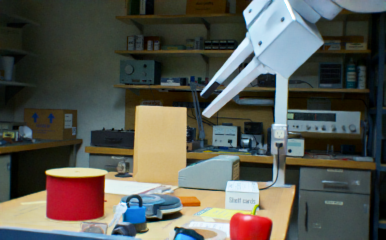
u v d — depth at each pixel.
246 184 1.393
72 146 3.890
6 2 3.974
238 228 0.876
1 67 3.705
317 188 2.814
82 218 1.075
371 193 3.391
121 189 1.504
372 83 3.327
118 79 3.880
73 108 3.985
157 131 1.708
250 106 3.578
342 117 2.845
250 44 0.622
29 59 4.089
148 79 3.551
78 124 3.974
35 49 4.073
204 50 3.416
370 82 3.331
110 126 3.901
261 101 2.957
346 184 2.772
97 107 3.929
